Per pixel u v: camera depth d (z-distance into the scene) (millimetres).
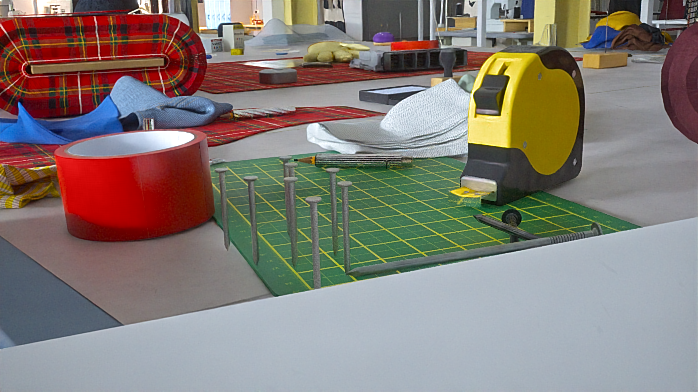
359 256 417
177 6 9594
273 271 397
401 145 710
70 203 472
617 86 1200
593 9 13015
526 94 508
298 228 473
